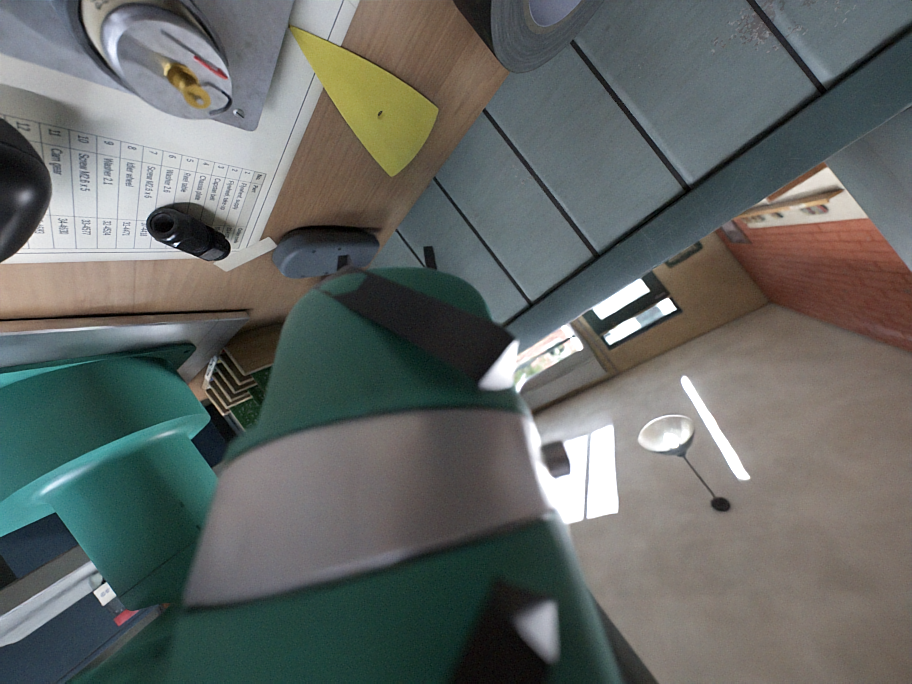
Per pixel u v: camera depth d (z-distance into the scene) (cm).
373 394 5.9
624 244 29.0
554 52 21.0
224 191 19.0
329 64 16.4
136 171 15.1
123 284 20.0
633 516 207.9
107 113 12.7
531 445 5.8
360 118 20.5
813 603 119.0
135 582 20.0
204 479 24.8
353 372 6.2
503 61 18.6
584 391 453.8
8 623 31.4
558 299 33.6
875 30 19.4
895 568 113.1
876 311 181.8
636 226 28.9
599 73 26.5
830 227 167.2
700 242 336.8
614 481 249.1
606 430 322.7
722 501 174.3
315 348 6.9
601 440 312.7
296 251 25.1
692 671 124.7
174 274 22.0
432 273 8.8
